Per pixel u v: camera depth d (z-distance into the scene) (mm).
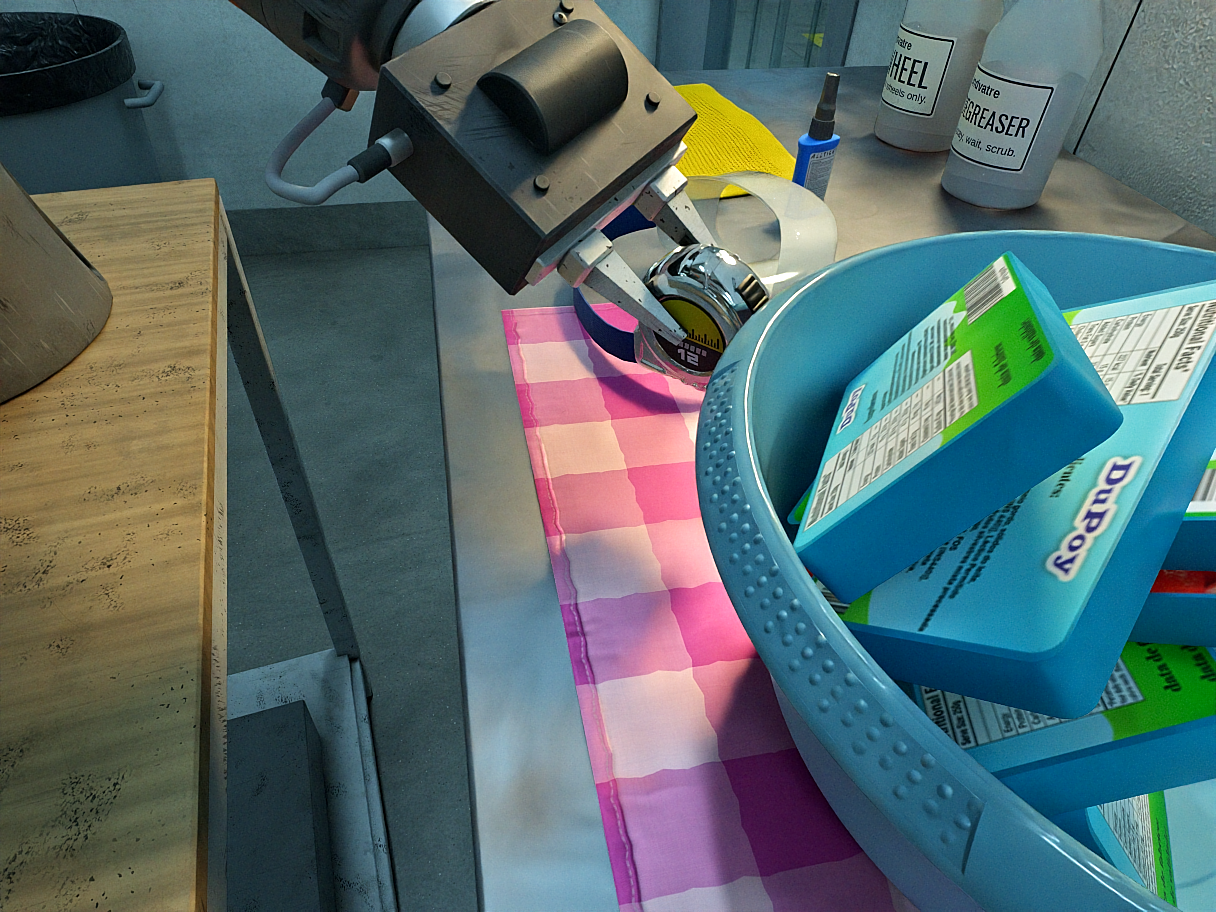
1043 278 332
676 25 2170
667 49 2208
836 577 193
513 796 277
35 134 1590
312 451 1746
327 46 311
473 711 302
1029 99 607
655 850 264
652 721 300
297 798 918
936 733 152
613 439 425
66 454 433
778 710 306
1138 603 177
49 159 1630
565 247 311
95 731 312
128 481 419
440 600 1449
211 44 2022
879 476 192
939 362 232
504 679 313
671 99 334
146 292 564
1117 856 211
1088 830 201
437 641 1382
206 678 341
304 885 848
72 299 502
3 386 459
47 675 330
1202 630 196
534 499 390
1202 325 216
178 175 2219
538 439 423
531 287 547
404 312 2196
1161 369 211
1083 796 201
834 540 190
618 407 446
